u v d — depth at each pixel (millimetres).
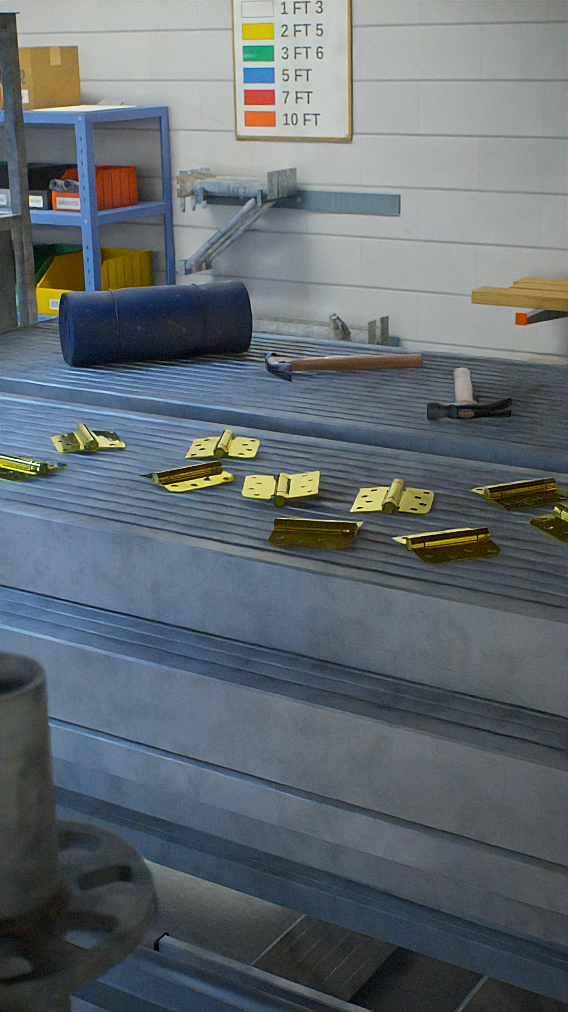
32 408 2486
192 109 4950
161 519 1901
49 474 2111
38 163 5232
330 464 2130
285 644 1747
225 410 2437
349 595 1678
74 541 1888
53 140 5303
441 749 1538
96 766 1810
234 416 2431
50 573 1926
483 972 1897
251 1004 2130
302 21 4634
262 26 4715
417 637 1644
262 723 1661
